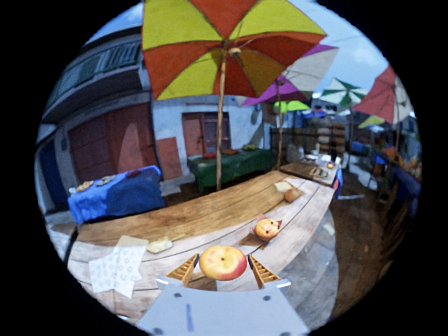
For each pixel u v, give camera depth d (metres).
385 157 0.492
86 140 1.195
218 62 1.080
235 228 0.374
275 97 2.277
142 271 0.150
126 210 1.015
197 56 0.885
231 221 0.412
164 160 2.572
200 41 0.641
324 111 4.617
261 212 0.447
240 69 1.269
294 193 0.456
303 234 0.285
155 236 0.312
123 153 1.957
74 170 0.960
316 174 0.701
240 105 2.631
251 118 3.728
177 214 0.457
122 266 0.128
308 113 5.156
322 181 0.597
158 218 0.418
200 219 0.429
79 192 0.596
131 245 0.234
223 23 0.401
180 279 0.069
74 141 0.869
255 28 0.472
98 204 0.734
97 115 1.197
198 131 2.924
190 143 2.893
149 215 0.429
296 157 2.790
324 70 0.905
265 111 3.129
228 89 1.618
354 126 4.016
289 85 1.802
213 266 0.112
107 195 0.835
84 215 0.519
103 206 0.787
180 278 0.069
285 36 0.500
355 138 3.567
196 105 2.639
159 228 0.358
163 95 1.293
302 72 1.270
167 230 0.353
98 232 0.208
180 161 2.826
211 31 0.518
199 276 0.184
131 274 0.118
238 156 2.037
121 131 1.795
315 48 0.516
